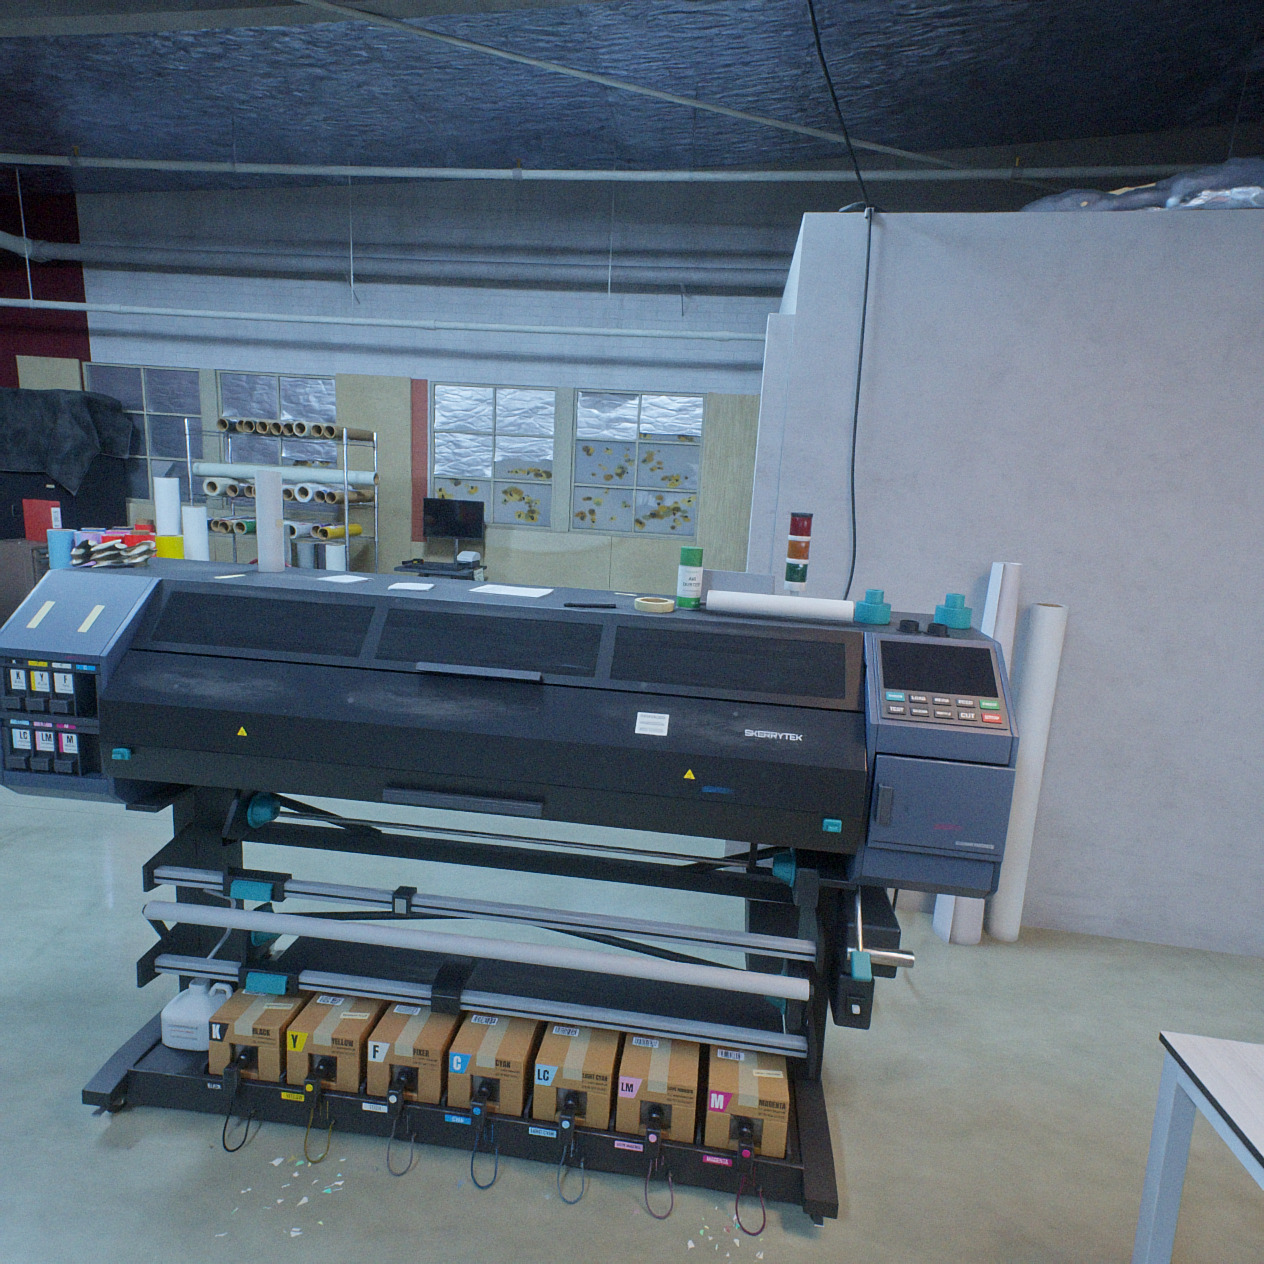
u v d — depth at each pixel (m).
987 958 3.109
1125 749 3.181
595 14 4.165
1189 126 5.661
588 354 6.480
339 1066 2.118
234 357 6.868
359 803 4.166
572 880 3.497
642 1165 2.019
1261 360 2.885
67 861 3.471
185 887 2.391
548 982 2.431
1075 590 3.098
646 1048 2.110
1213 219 2.829
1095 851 3.268
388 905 2.120
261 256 6.428
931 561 3.147
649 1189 2.034
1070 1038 2.694
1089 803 3.237
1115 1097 2.452
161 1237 1.870
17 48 4.592
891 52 4.569
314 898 2.145
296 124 5.423
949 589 3.157
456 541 6.655
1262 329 2.868
